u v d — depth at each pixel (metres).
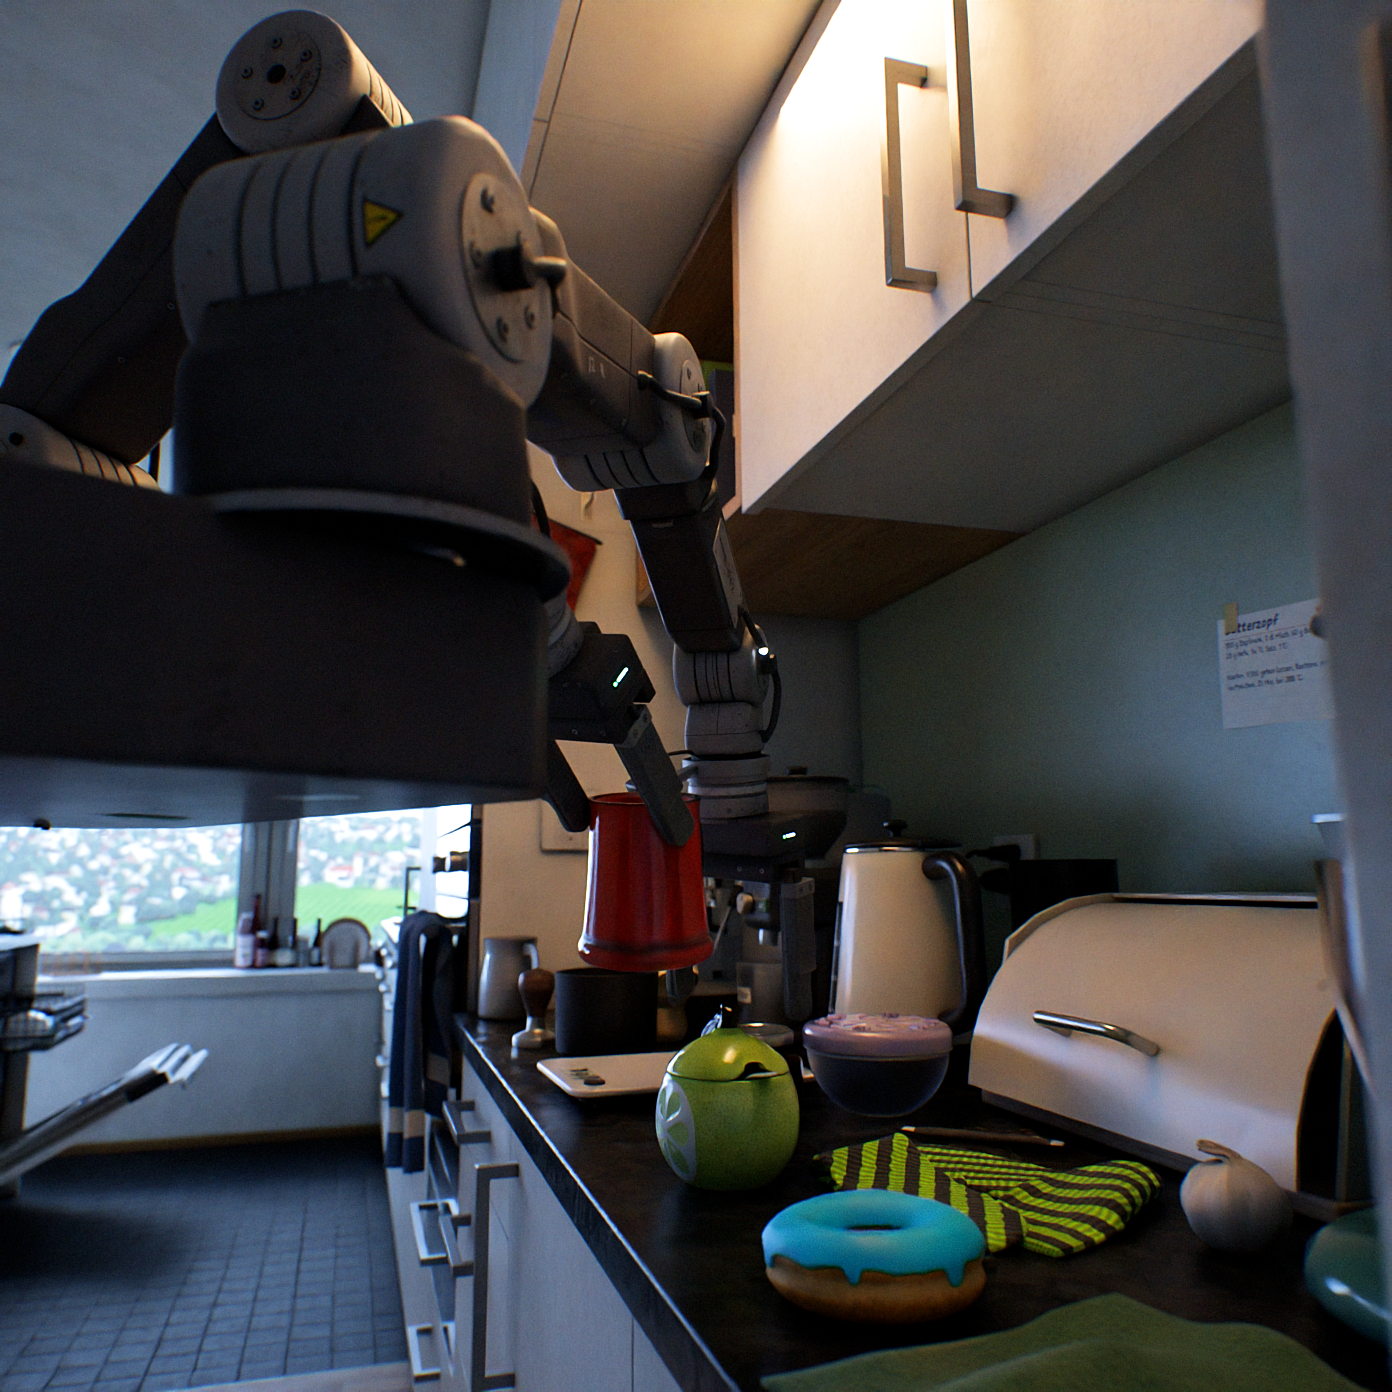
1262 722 1.014
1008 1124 0.840
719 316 1.689
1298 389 0.203
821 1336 0.455
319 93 0.613
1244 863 1.028
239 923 5.079
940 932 1.041
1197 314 0.847
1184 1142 0.664
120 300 0.640
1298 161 0.205
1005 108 0.769
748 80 1.217
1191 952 0.748
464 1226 1.372
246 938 4.949
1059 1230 0.572
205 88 2.175
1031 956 0.897
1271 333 0.877
